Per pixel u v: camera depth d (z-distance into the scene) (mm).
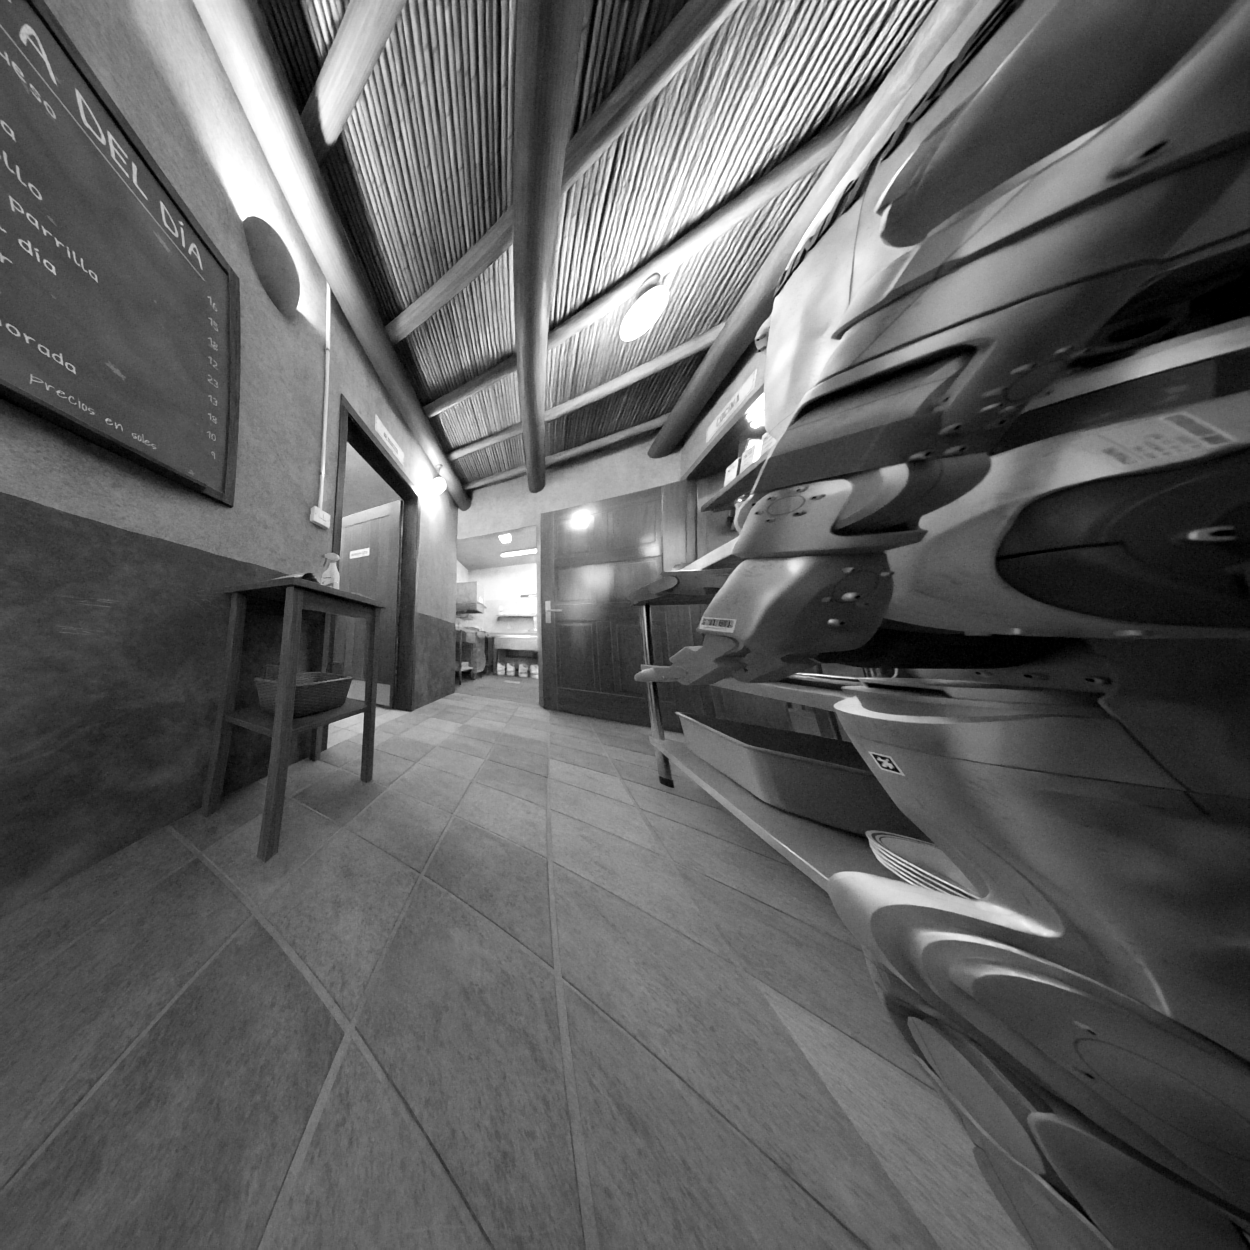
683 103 1382
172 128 1050
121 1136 440
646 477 2698
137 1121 445
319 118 1298
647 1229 415
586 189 1480
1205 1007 298
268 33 1178
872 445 228
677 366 2184
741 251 1730
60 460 743
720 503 1370
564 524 2832
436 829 883
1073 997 303
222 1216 395
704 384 2069
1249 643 299
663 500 2480
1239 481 226
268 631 1180
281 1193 402
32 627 696
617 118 1312
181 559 919
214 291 1065
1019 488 246
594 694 2544
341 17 1231
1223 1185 293
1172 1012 300
